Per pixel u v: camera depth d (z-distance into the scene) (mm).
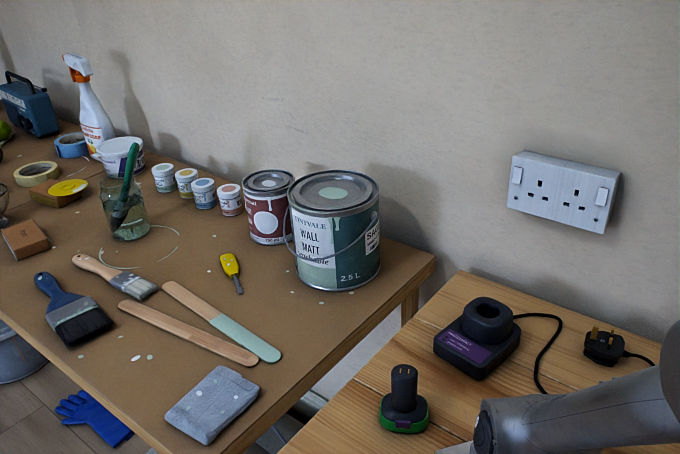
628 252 823
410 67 916
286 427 1498
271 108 1172
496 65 823
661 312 833
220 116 1294
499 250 968
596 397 388
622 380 361
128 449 1600
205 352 839
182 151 1463
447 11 833
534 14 757
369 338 1315
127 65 1445
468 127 898
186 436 710
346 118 1053
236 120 1264
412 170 1009
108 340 872
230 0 1106
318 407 1582
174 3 1217
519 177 839
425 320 893
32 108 1582
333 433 716
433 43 871
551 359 809
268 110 1181
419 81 917
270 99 1162
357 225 894
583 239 859
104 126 1413
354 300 929
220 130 1318
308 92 1085
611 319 891
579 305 916
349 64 992
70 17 1516
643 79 709
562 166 799
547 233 894
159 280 1003
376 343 1307
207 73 1254
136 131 1566
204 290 972
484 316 842
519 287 976
